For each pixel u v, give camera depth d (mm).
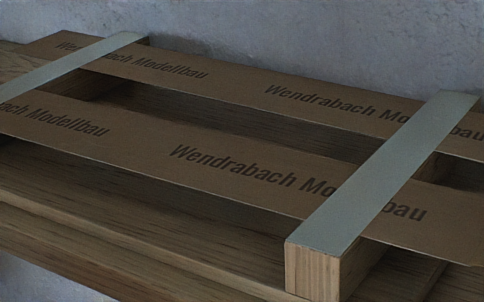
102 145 367
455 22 411
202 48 517
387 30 436
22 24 610
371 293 296
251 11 482
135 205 363
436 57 426
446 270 320
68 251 345
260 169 339
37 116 401
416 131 367
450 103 395
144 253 338
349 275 289
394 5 427
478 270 319
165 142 367
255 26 485
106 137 374
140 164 347
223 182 330
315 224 297
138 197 370
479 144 352
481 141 355
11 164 406
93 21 564
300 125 436
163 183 381
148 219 351
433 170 354
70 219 358
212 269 317
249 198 317
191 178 334
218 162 346
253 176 333
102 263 335
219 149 358
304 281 291
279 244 329
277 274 310
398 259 315
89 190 377
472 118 378
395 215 300
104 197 371
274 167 340
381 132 368
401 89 447
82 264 341
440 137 360
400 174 330
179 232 340
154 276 325
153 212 357
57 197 372
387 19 433
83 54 486
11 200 380
